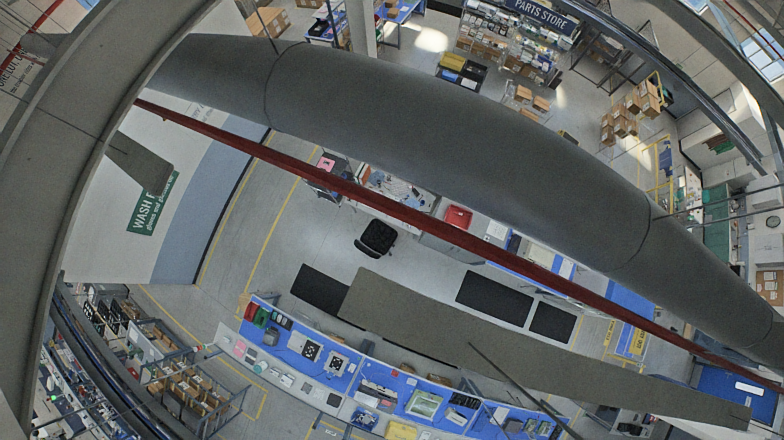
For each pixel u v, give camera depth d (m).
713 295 0.579
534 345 0.578
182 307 3.970
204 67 0.774
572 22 1.925
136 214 2.375
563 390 0.546
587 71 5.226
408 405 2.839
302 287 4.100
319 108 0.747
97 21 0.350
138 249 2.554
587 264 0.807
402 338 0.586
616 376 0.545
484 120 0.676
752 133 2.689
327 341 3.088
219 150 3.593
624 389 0.533
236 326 3.942
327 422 3.621
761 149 2.722
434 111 0.681
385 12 4.348
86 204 1.609
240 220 4.332
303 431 3.563
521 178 0.677
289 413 3.634
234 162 4.095
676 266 0.608
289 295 4.079
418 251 4.241
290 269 4.167
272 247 4.239
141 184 0.667
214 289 4.067
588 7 1.504
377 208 0.642
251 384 3.724
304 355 2.963
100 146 0.568
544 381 0.555
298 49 0.739
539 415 2.827
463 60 3.946
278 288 4.100
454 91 0.706
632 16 3.585
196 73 0.790
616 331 3.892
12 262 0.338
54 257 0.478
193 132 2.884
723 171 3.808
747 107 2.566
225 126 3.479
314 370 3.002
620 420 2.740
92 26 0.345
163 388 2.484
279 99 0.767
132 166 0.684
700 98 1.364
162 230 2.948
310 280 4.126
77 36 0.324
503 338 0.584
